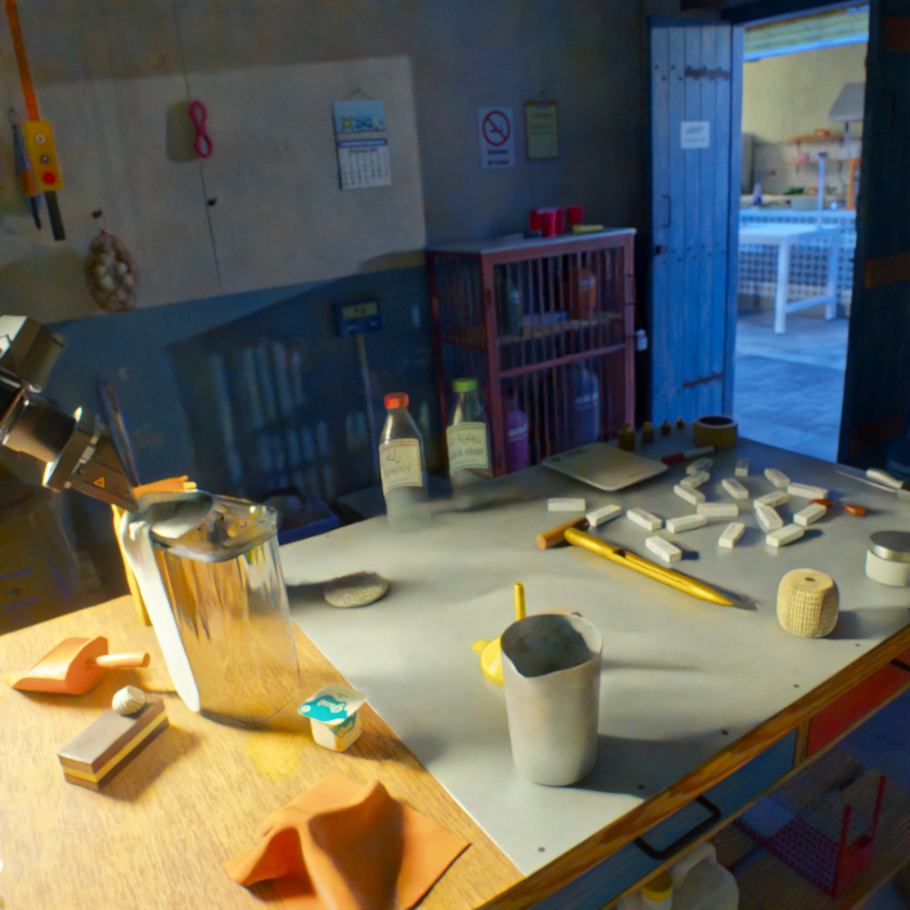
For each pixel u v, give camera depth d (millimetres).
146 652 990
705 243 3983
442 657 1028
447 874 702
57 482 802
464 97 3555
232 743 896
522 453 3805
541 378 4219
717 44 3695
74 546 3105
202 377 3222
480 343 3451
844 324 6546
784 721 875
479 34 3516
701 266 4008
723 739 837
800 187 10534
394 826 760
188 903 690
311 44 3122
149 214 2955
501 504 1484
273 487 3520
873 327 3069
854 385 3093
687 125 3713
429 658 1028
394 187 3480
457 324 3840
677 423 1806
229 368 3275
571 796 780
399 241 3561
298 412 3496
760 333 6451
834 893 1291
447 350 3708
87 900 698
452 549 1323
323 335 3470
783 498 1385
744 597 1104
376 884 694
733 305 4260
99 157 2811
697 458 1627
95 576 2882
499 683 964
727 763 828
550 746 773
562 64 3799
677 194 3790
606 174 4120
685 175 3788
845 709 1048
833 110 9543
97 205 2848
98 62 2729
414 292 3666
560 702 751
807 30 6217
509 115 3703
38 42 2612
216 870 724
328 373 3529
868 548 1122
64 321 2883
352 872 697
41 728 943
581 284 3729
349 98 3265
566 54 3797
